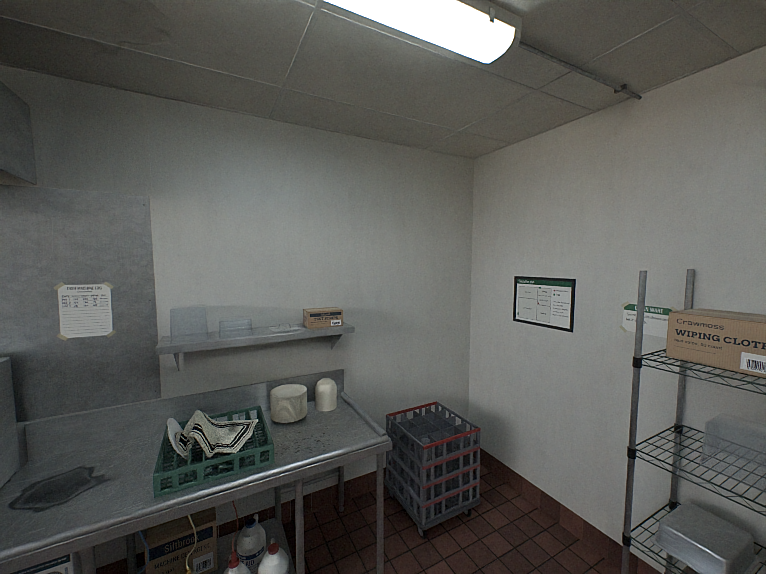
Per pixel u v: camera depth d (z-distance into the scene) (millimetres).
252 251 2106
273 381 2197
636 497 1905
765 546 1471
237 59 1484
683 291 1676
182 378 1974
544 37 1343
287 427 1973
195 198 1936
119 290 1798
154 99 1812
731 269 1522
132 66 1543
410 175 2624
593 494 2120
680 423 1677
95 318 1758
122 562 1900
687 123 1638
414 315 2746
